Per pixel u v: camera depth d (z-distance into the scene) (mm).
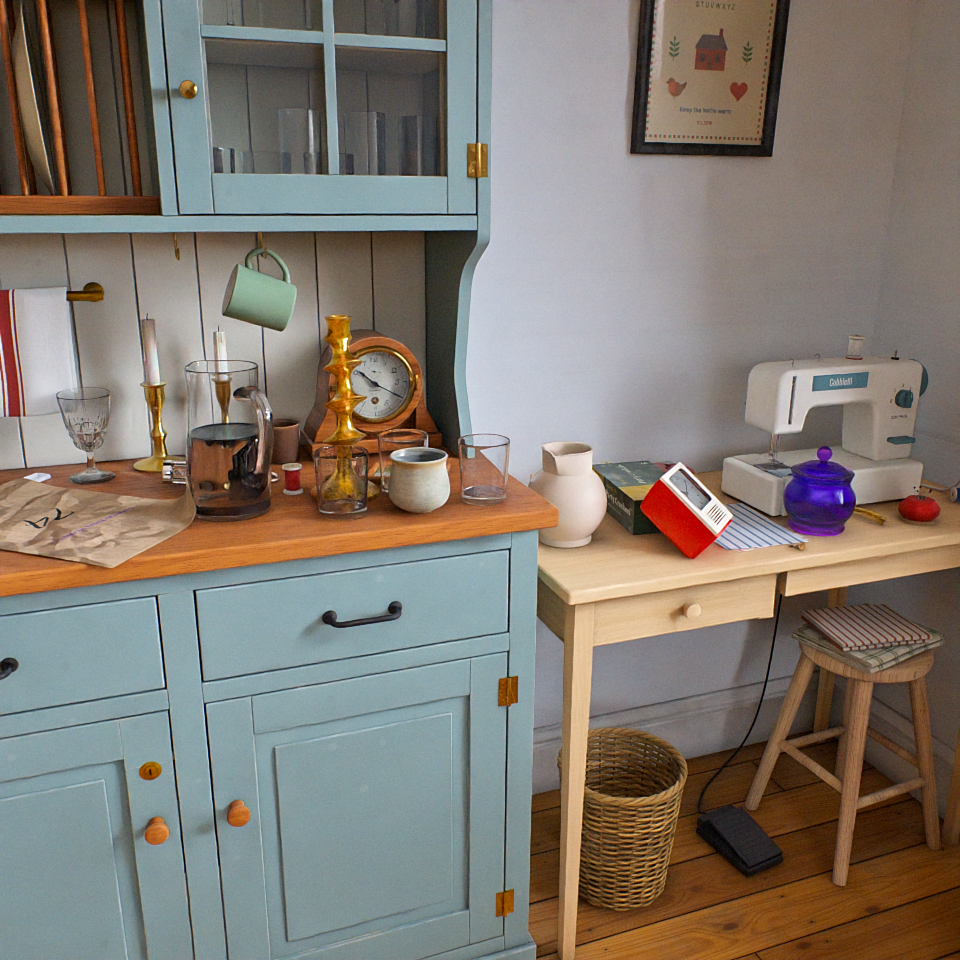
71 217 1242
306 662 1336
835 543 1645
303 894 1448
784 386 1730
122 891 1341
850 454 1916
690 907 1821
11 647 1184
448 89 1370
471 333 1812
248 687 1315
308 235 1617
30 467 1563
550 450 1639
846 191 2028
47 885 1294
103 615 1214
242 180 1305
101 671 1234
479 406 1861
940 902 1839
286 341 1654
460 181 1414
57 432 1561
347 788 1423
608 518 1763
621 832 1743
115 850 1320
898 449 1874
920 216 2004
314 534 1268
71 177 1465
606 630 1516
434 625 1394
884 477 1835
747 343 2046
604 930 1762
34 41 1398
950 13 1884
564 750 1574
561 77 1735
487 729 1481
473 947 1597
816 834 2032
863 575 1687
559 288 1852
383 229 1393
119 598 1216
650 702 2233
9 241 1459
